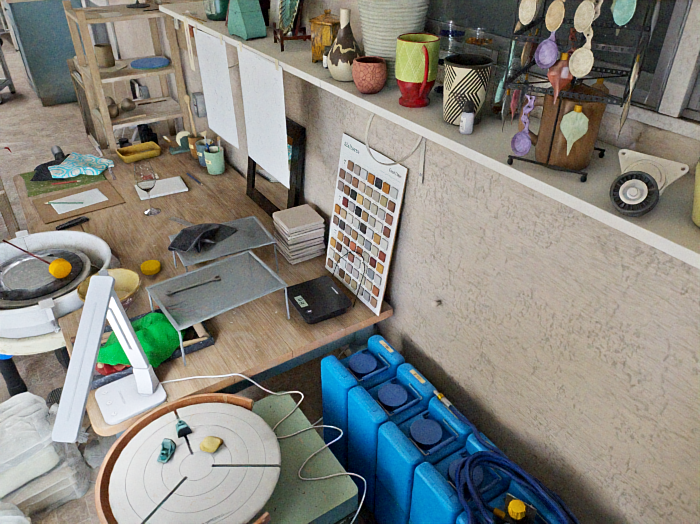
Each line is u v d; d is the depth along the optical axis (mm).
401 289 1779
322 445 1486
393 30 1213
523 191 1218
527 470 1506
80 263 1989
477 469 1386
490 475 1398
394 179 1595
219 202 2438
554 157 893
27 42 4761
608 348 1150
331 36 1427
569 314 1209
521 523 1222
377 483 1590
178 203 2430
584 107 837
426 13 1238
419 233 1598
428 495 1340
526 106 838
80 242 2138
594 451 1271
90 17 2668
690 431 1045
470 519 1197
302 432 1522
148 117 3014
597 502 1314
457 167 1376
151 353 1571
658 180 762
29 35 4745
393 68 1273
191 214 2346
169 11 2181
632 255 1037
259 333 1708
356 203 1776
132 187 2563
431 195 1498
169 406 1453
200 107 2858
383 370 1658
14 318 1748
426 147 1452
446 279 1553
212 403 1462
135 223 2281
